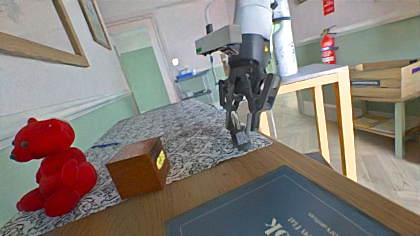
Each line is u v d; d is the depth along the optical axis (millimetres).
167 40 3483
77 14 996
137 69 5951
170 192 260
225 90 369
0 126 337
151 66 6040
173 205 231
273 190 183
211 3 278
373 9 1372
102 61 1175
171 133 536
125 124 898
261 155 288
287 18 750
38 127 274
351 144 749
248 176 247
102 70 1113
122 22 3200
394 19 1268
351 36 1579
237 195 190
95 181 326
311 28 1934
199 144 398
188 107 868
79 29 950
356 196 172
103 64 1175
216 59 3793
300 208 154
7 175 336
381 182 1093
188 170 304
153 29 3383
